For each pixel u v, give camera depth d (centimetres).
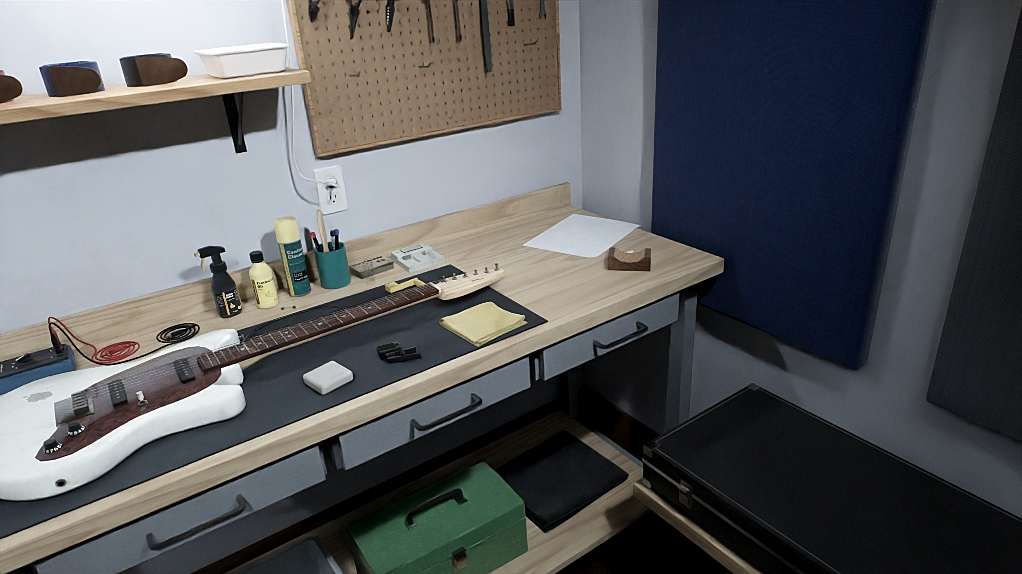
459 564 157.5
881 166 124.1
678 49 155.0
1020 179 106.4
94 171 131.2
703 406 190.6
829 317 142.3
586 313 136.9
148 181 137.2
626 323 146.6
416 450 202.4
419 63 160.8
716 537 136.7
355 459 115.5
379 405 113.6
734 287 161.7
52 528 89.2
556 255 166.5
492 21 168.7
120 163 133.3
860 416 149.0
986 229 112.6
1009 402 117.4
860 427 149.9
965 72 113.0
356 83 153.4
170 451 102.4
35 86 121.7
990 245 112.7
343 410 110.4
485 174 185.1
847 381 149.2
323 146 153.6
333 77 150.0
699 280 155.5
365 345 129.3
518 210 191.4
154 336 139.1
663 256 161.8
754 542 127.9
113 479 97.1
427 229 175.7
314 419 108.5
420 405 120.1
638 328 149.6
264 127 147.1
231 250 151.4
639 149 182.2
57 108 108.4
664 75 160.8
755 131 144.2
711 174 157.5
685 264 156.6
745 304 160.4
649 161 180.4
